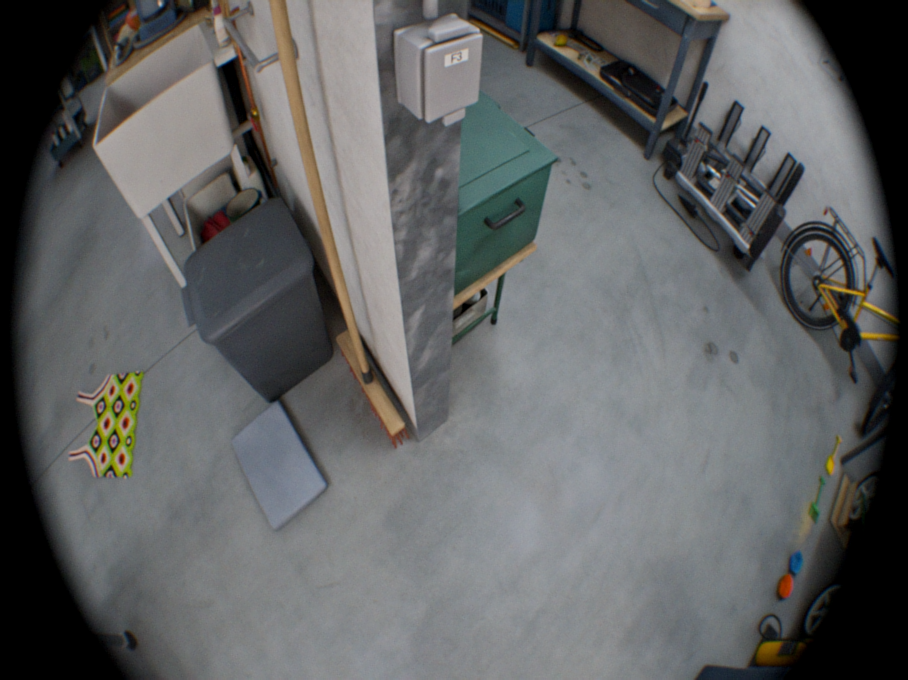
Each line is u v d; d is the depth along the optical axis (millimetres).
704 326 1579
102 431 1226
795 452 1292
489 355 1486
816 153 1417
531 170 905
